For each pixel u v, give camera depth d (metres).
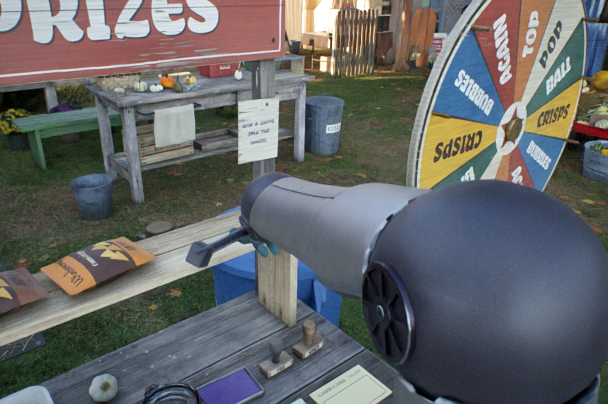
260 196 0.480
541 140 1.281
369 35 8.812
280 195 0.429
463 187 0.199
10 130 4.643
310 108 4.724
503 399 0.174
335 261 0.264
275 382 0.947
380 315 0.198
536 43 1.091
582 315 0.166
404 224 0.199
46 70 0.709
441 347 0.174
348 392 0.924
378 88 7.914
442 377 0.179
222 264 1.691
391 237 0.202
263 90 0.990
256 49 0.926
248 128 0.994
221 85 3.900
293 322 1.097
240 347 1.034
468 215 0.182
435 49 9.611
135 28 0.770
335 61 8.478
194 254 0.565
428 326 0.176
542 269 0.166
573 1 1.135
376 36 9.260
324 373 0.975
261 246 0.766
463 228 0.179
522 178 1.286
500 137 1.133
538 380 0.168
